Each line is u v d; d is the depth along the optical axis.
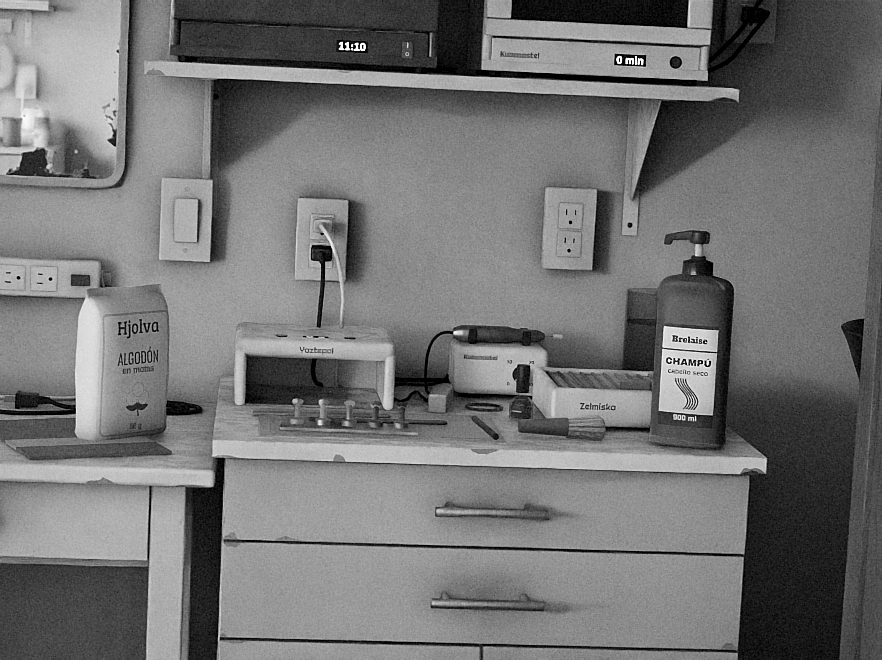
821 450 3.156
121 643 3.109
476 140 3.057
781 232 3.109
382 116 3.042
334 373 2.936
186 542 3.013
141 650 3.113
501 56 2.799
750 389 3.136
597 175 3.077
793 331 3.130
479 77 2.746
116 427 2.714
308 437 2.595
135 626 3.108
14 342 3.041
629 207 3.084
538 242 3.083
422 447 2.577
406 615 2.617
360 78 2.734
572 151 3.070
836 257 3.121
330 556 2.600
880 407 2.453
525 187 3.071
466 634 2.626
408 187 3.058
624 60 2.812
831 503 3.167
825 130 3.095
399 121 3.045
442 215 3.067
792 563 3.174
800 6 3.069
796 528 3.168
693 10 2.797
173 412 2.942
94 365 2.687
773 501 3.160
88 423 2.700
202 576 3.106
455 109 3.049
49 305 3.038
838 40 3.080
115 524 2.610
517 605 2.582
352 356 2.810
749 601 3.177
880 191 2.457
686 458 2.605
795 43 3.076
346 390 2.946
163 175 3.028
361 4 2.703
